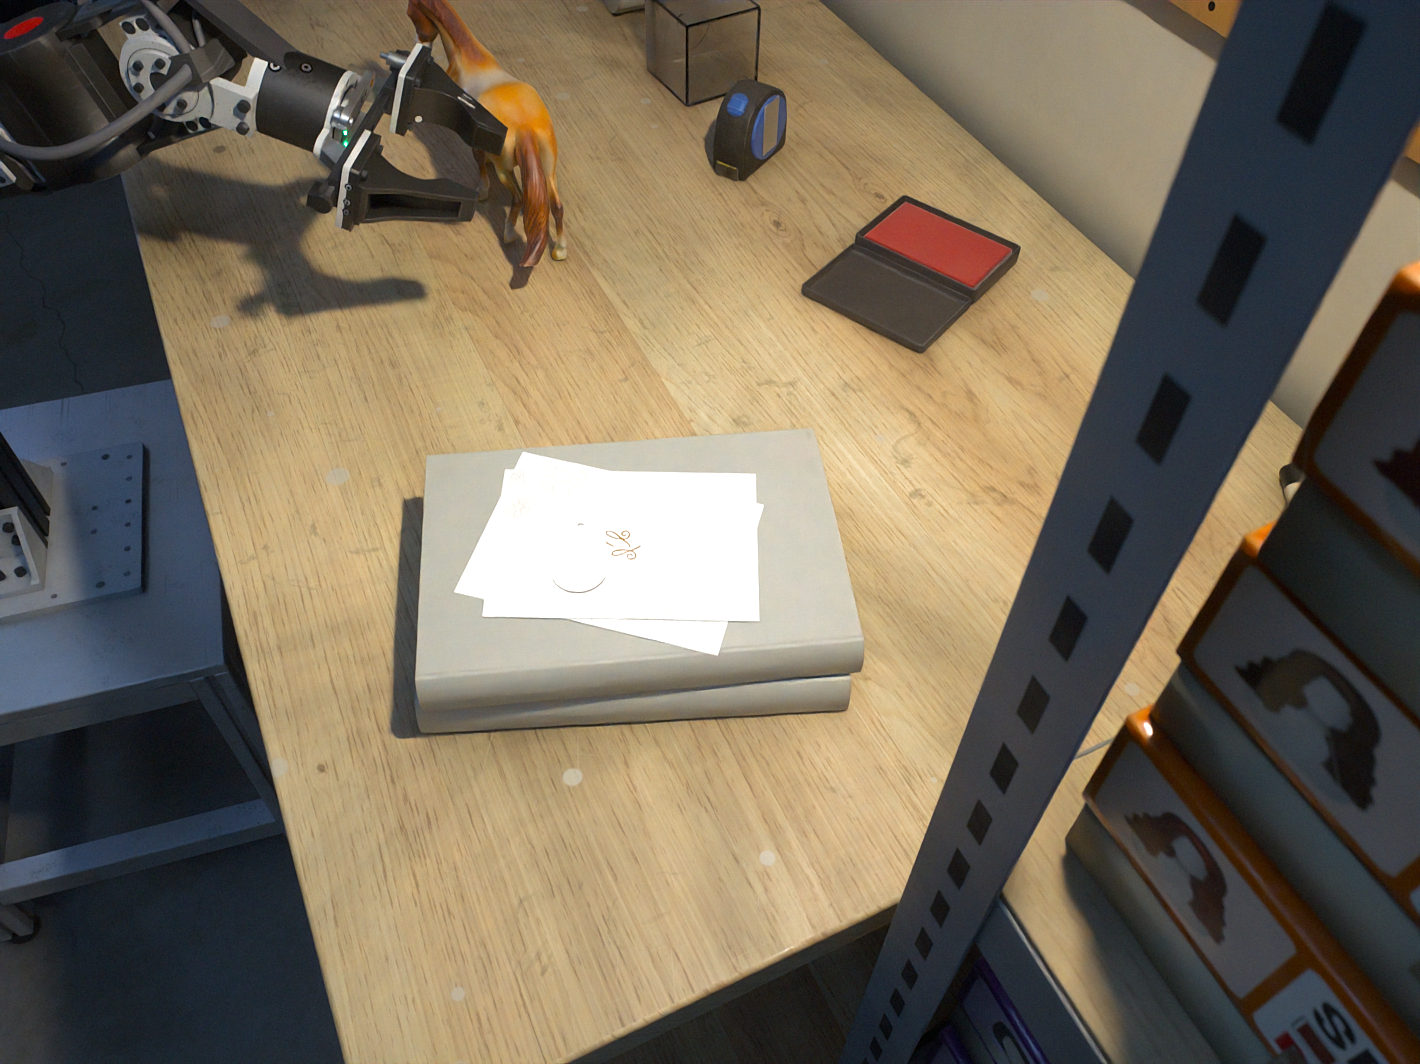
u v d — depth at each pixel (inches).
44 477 48.83
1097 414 10.02
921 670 25.66
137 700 44.57
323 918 21.82
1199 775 13.02
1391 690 9.97
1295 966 12.09
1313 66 6.98
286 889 57.59
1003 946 15.84
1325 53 6.88
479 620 23.76
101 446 51.68
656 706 24.17
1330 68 6.88
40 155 26.13
